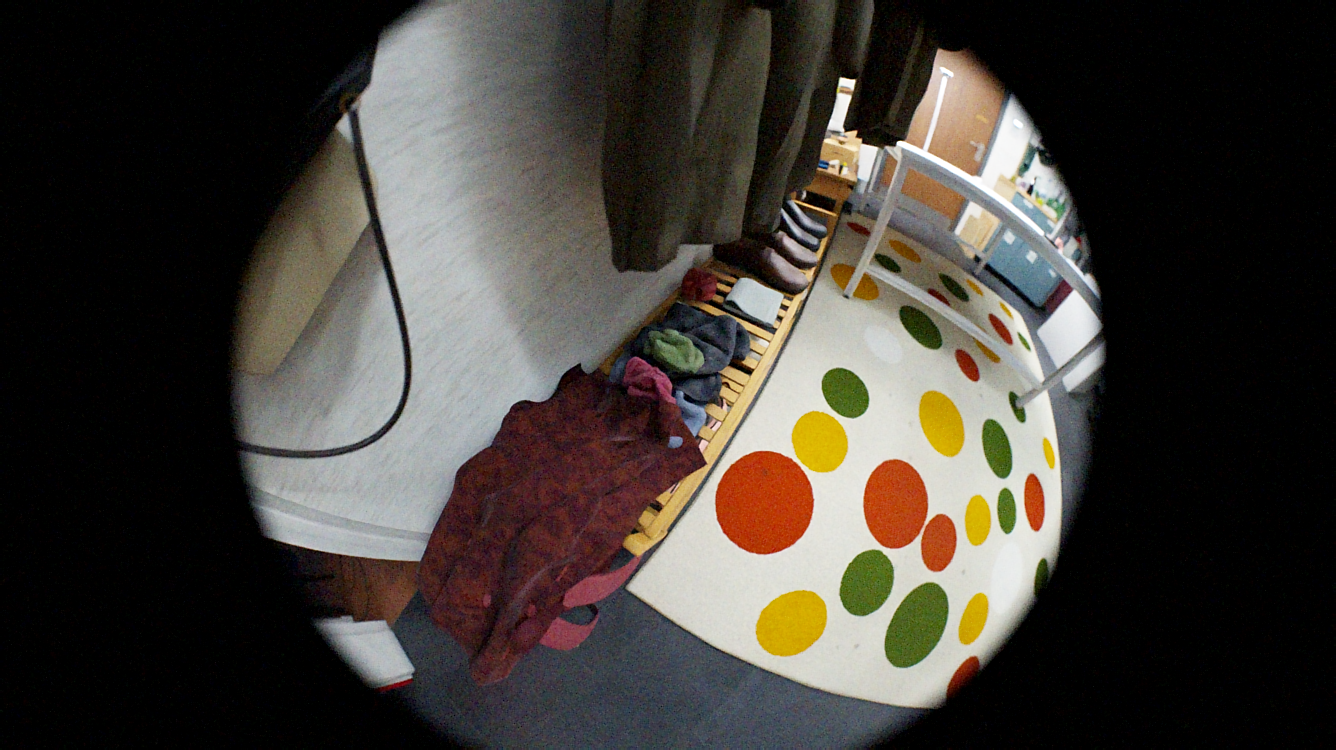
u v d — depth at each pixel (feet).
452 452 1.052
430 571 0.626
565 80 0.621
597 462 1.104
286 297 0.186
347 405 0.511
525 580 0.586
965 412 2.095
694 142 0.589
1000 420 1.865
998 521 1.184
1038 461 1.256
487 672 0.383
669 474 1.303
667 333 1.469
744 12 0.257
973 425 1.968
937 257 4.177
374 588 1.255
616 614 1.559
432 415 0.892
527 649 0.489
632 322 1.985
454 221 0.660
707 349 1.543
